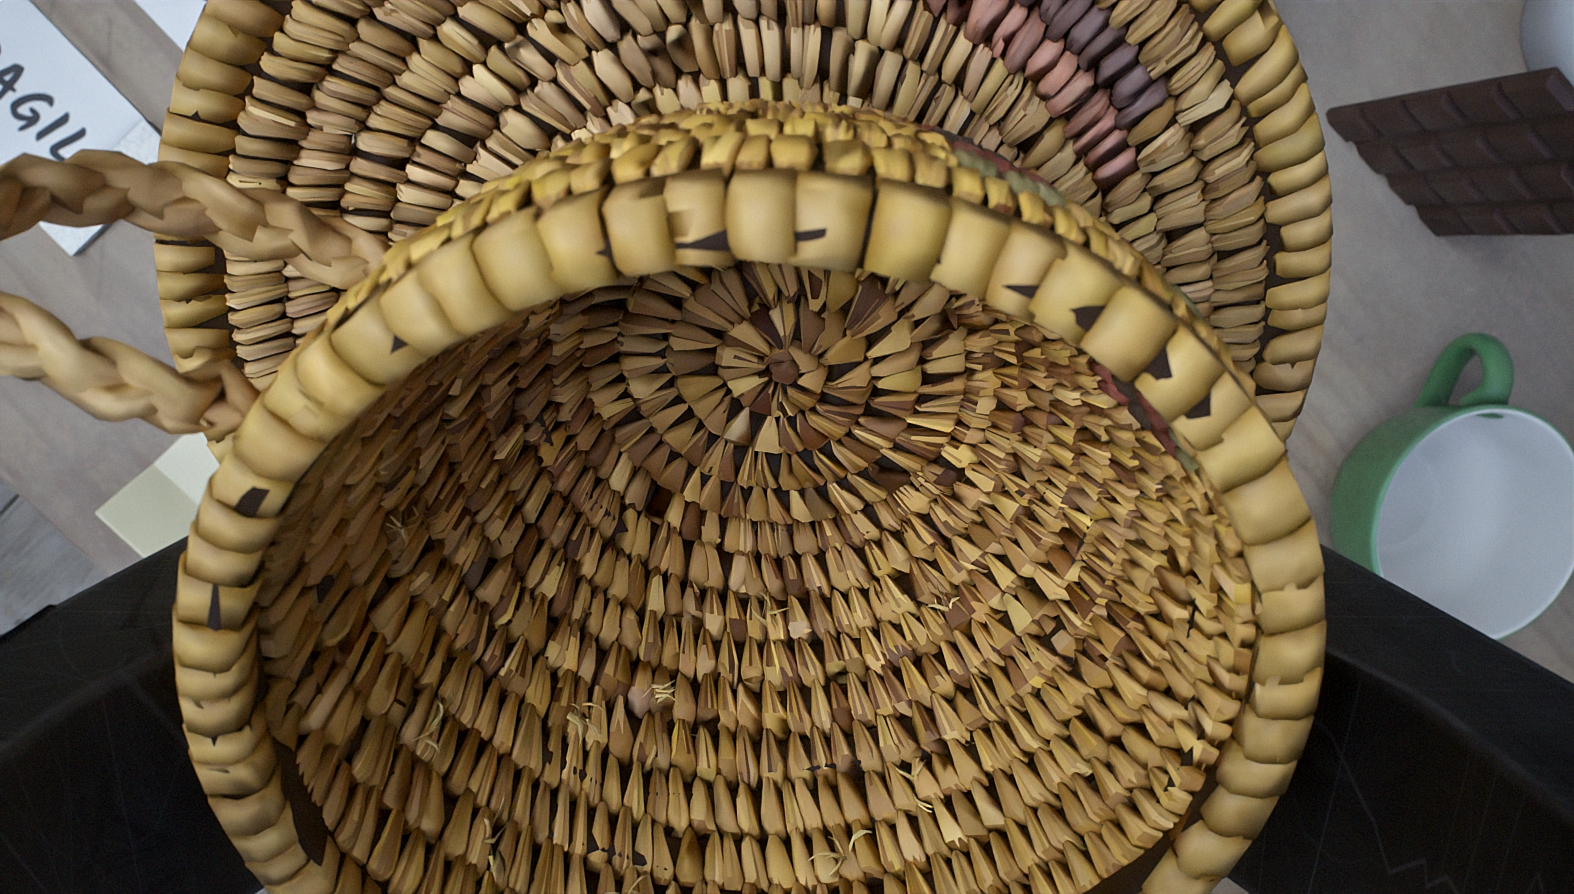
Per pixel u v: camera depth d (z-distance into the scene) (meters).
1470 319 0.496
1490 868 0.085
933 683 0.128
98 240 0.420
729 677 0.133
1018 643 0.124
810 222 0.070
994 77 0.115
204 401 0.081
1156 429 0.095
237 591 0.082
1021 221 0.074
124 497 0.423
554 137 0.121
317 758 0.098
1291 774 0.095
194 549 0.080
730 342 0.127
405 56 0.114
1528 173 0.405
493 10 0.112
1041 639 0.122
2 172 0.082
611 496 0.135
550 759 0.121
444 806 0.111
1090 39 0.111
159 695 0.094
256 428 0.076
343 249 0.099
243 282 0.125
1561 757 0.084
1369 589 0.106
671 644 0.133
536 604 0.125
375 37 0.112
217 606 0.083
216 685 0.086
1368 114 0.447
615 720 0.126
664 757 0.127
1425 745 0.090
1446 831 0.089
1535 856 0.081
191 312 0.126
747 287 0.124
